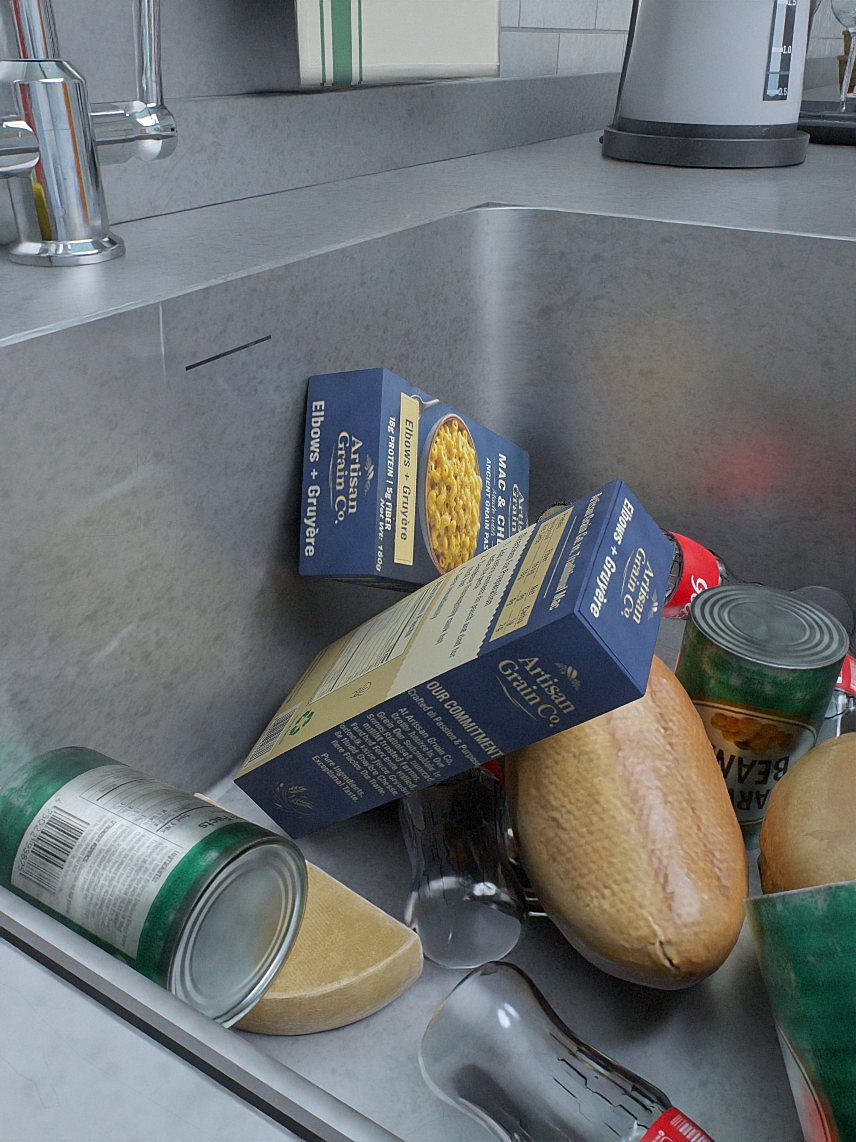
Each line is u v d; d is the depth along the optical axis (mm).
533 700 348
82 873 322
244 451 439
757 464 577
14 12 382
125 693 406
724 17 727
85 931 318
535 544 400
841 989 251
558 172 734
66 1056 97
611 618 336
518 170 742
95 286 388
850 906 254
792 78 760
